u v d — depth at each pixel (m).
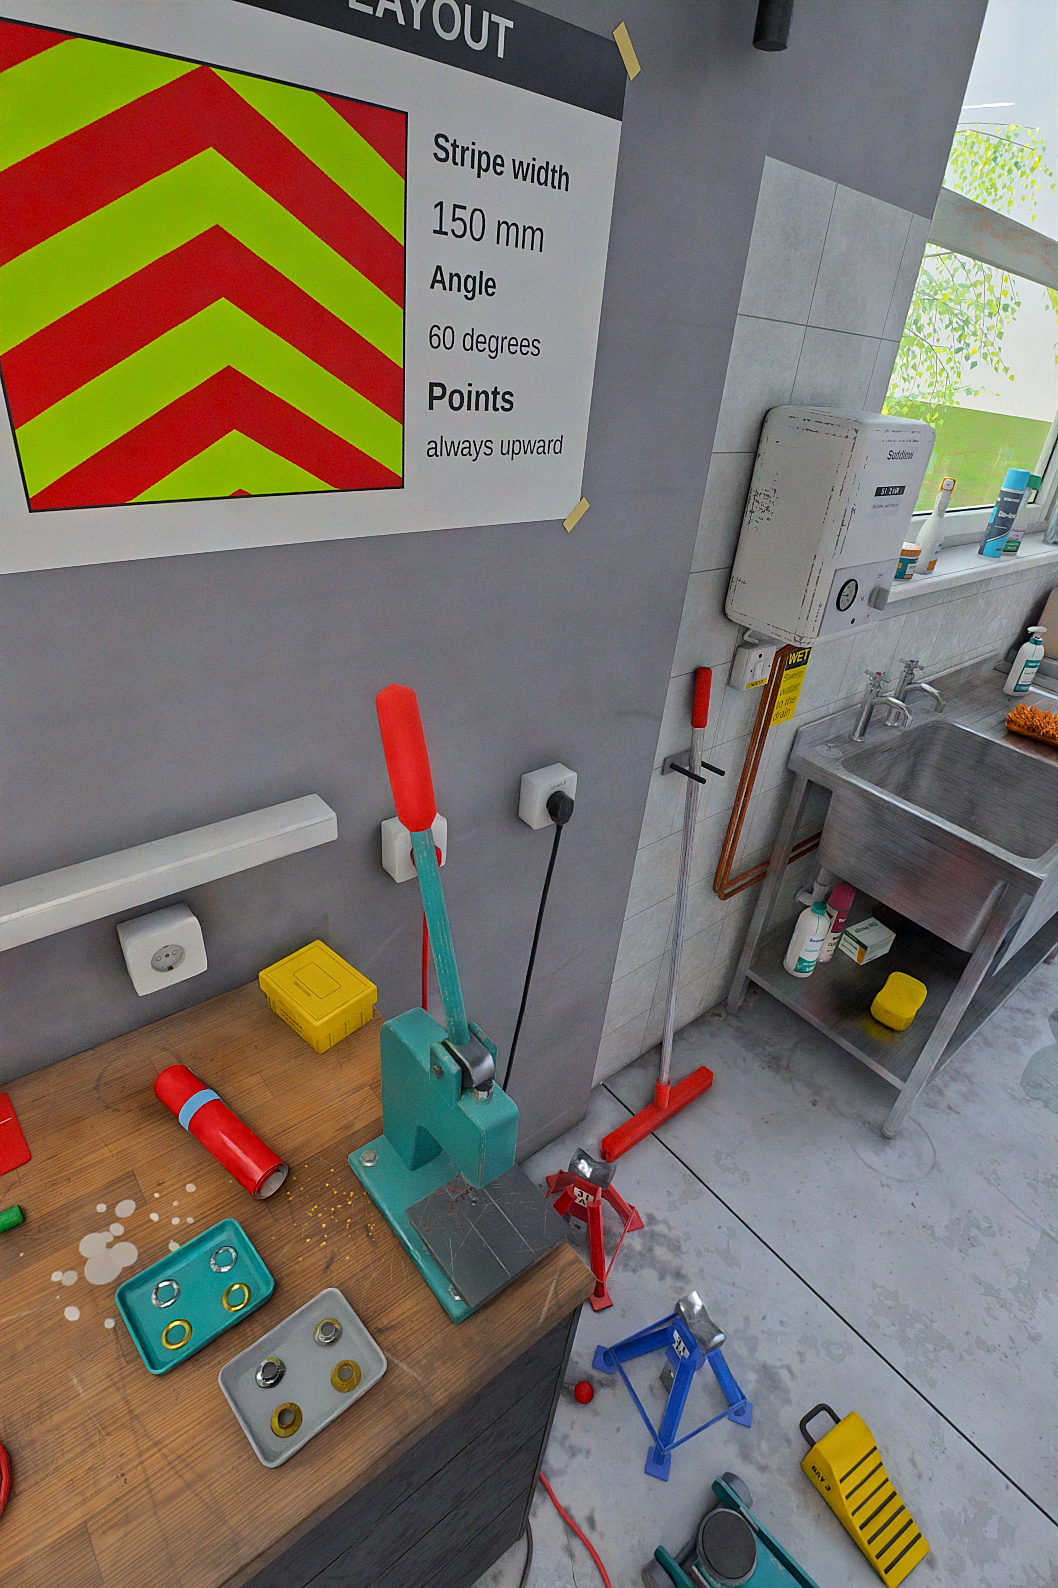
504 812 1.235
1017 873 1.569
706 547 1.352
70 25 0.522
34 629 0.693
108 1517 0.563
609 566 1.135
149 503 0.707
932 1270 1.727
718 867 1.909
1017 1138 2.053
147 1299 0.697
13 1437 0.598
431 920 0.631
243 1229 0.766
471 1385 0.672
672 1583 1.187
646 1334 1.568
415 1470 0.736
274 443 0.754
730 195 0.966
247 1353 0.659
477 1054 0.656
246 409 0.723
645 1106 2.050
